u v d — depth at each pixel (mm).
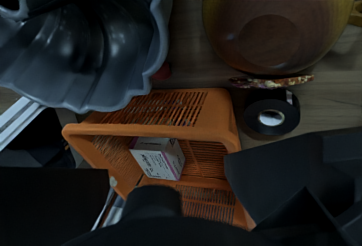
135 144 429
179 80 349
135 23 284
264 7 182
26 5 197
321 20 184
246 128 385
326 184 60
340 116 322
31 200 74
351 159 61
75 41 327
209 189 569
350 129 64
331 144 60
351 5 193
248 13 188
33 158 408
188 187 590
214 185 538
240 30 198
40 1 205
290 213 65
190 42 300
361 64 265
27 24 311
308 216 64
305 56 205
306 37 190
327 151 60
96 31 315
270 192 89
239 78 263
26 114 368
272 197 88
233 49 214
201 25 280
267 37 196
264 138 392
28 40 316
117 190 441
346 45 254
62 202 89
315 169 64
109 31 306
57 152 467
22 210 70
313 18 182
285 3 178
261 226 66
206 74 329
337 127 337
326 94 303
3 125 382
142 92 239
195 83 345
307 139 67
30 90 297
